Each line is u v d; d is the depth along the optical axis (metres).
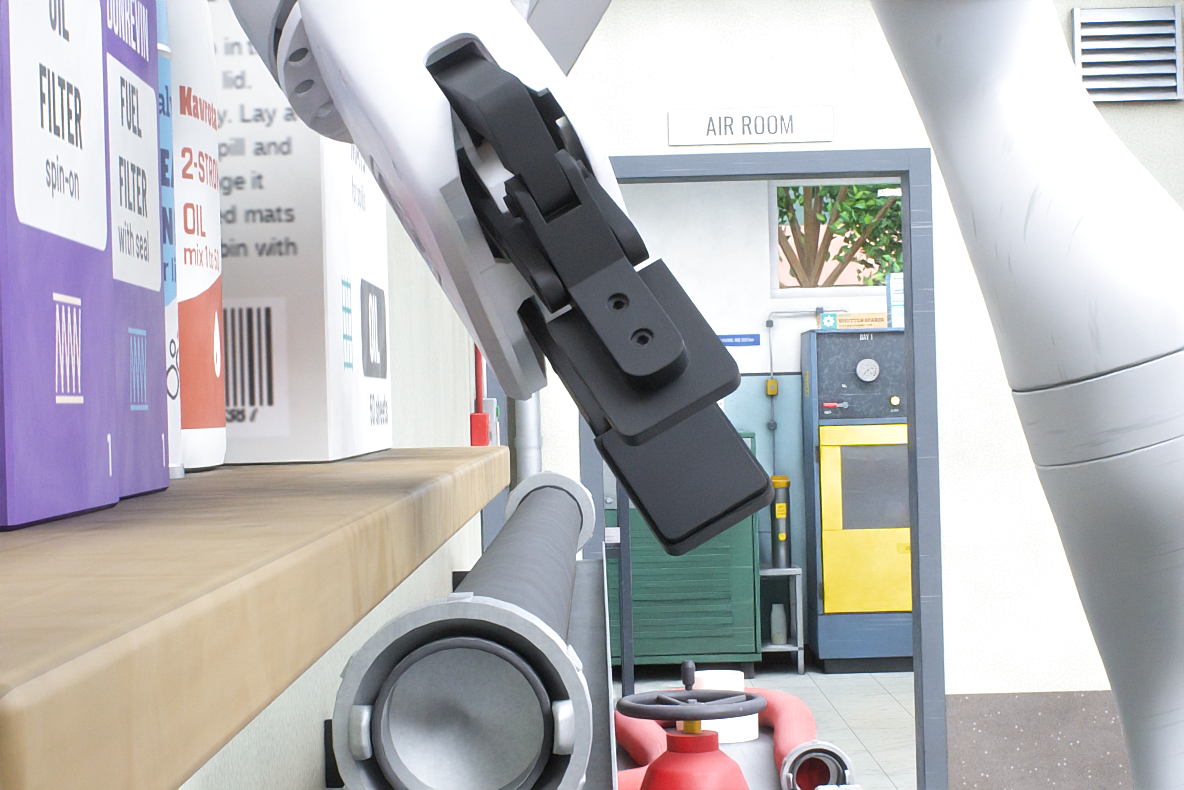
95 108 0.548
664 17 7.660
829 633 11.906
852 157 7.655
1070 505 0.908
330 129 0.681
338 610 0.434
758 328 12.463
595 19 0.720
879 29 7.660
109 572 0.327
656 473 0.609
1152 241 0.890
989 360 7.663
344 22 0.613
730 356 0.558
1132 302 0.879
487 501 1.024
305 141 0.967
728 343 12.457
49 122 0.497
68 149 0.516
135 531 0.441
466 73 0.590
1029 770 7.666
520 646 1.658
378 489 0.636
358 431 1.082
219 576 0.316
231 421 0.967
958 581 7.666
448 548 4.548
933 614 7.660
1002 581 7.666
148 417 0.643
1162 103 7.660
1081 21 7.621
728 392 0.558
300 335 0.967
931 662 7.661
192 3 0.882
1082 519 0.906
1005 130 0.913
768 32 7.660
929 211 7.656
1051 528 7.665
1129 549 0.900
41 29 0.491
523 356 0.644
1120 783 7.666
